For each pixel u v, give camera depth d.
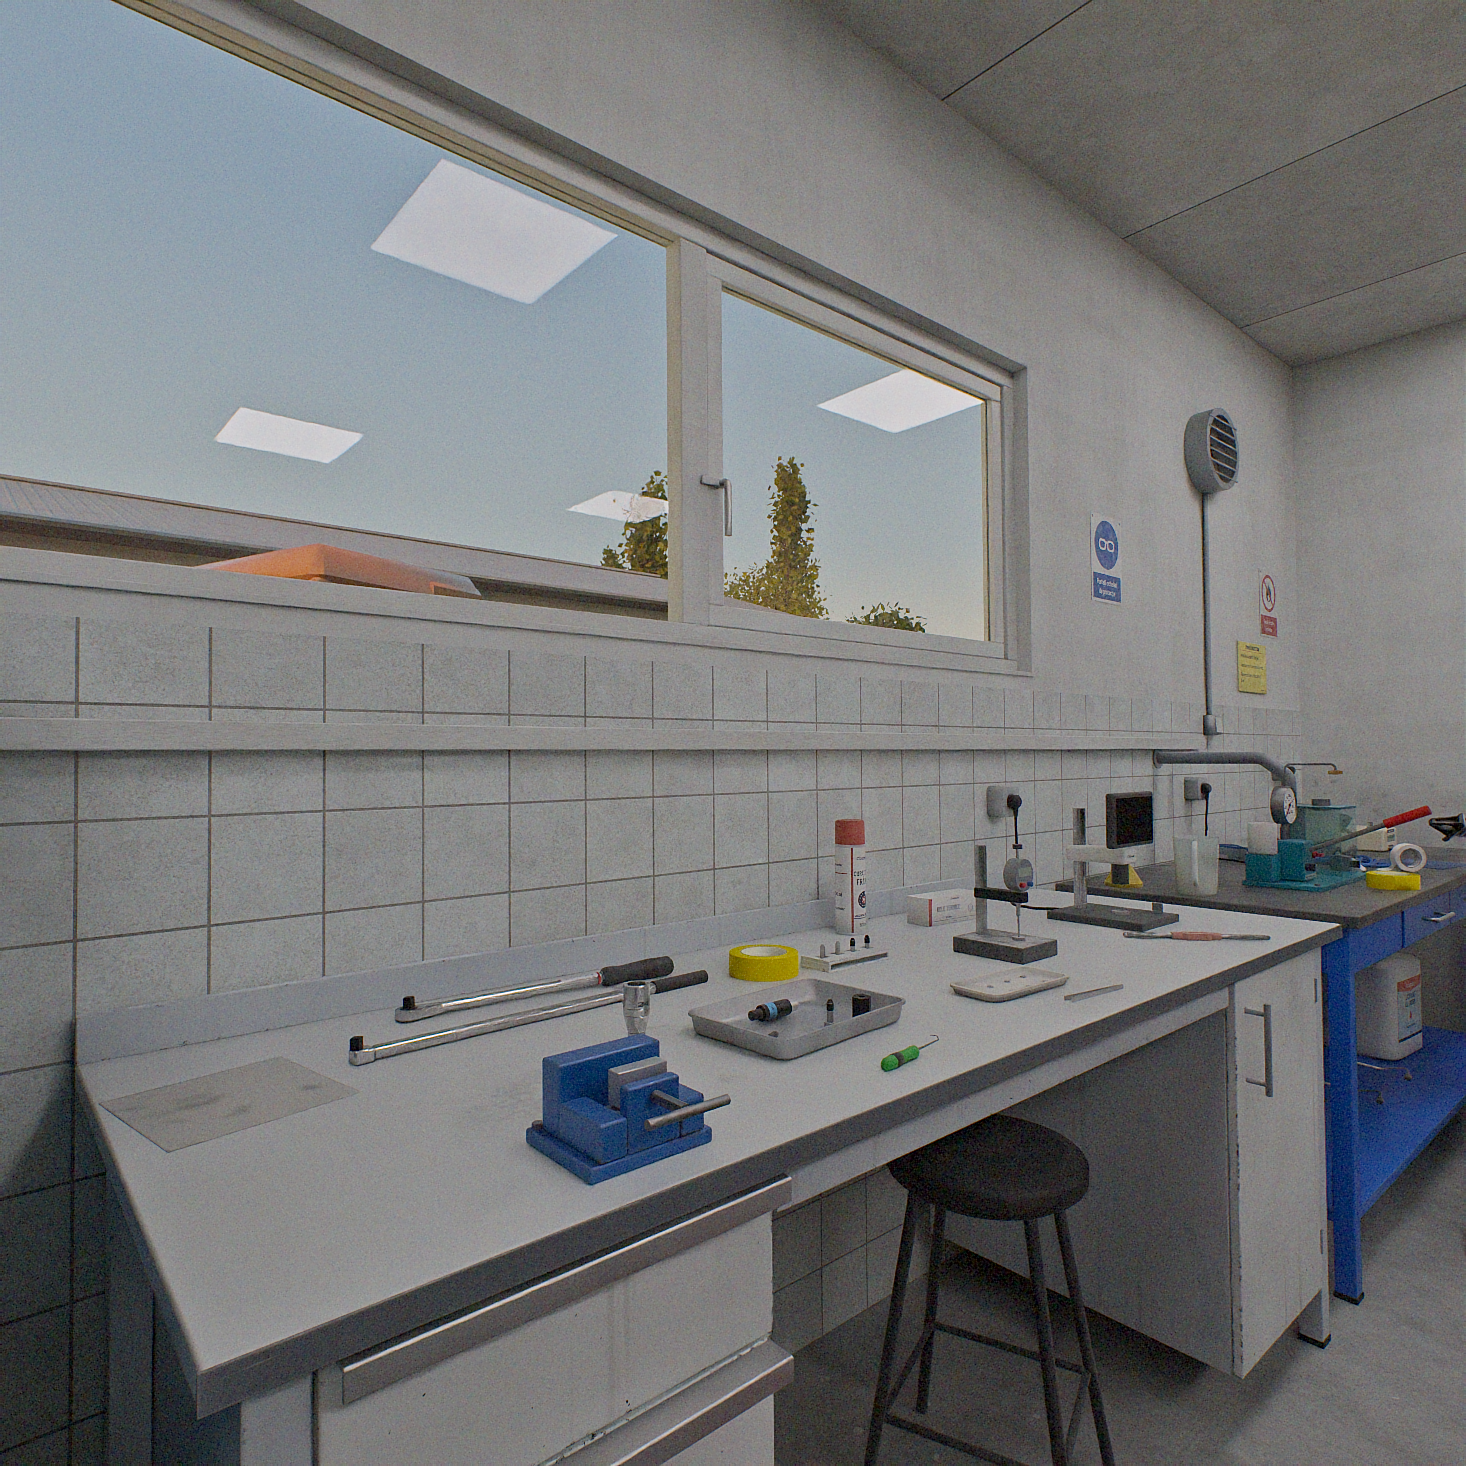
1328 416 3.963
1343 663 3.911
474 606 1.554
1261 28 2.159
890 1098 0.995
